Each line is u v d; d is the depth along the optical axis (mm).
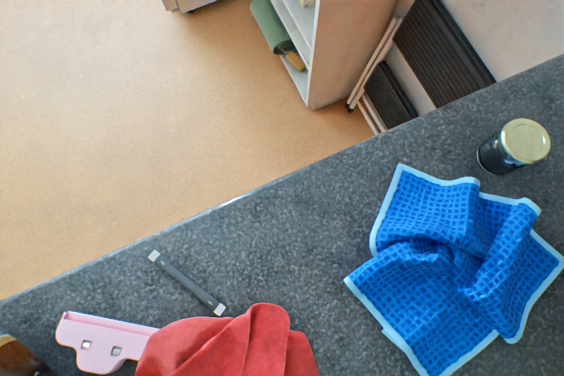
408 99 1094
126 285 406
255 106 1466
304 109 1461
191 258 413
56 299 403
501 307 370
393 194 428
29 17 1590
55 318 397
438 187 429
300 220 424
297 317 396
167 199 1368
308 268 409
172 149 1421
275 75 1503
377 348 387
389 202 425
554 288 401
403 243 389
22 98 1486
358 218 424
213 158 1410
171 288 405
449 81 882
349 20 984
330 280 405
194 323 382
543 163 439
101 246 1324
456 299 388
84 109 1470
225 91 1485
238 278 407
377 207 427
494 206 423
